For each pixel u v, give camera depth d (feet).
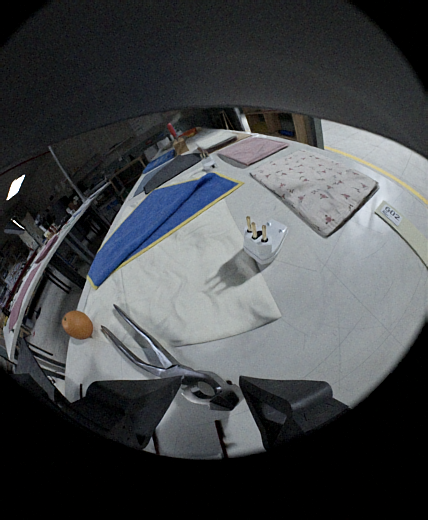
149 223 1.016
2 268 4.707
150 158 11.382
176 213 0.980
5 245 6.080
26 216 10.666
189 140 3.936
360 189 0.394
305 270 0.361
